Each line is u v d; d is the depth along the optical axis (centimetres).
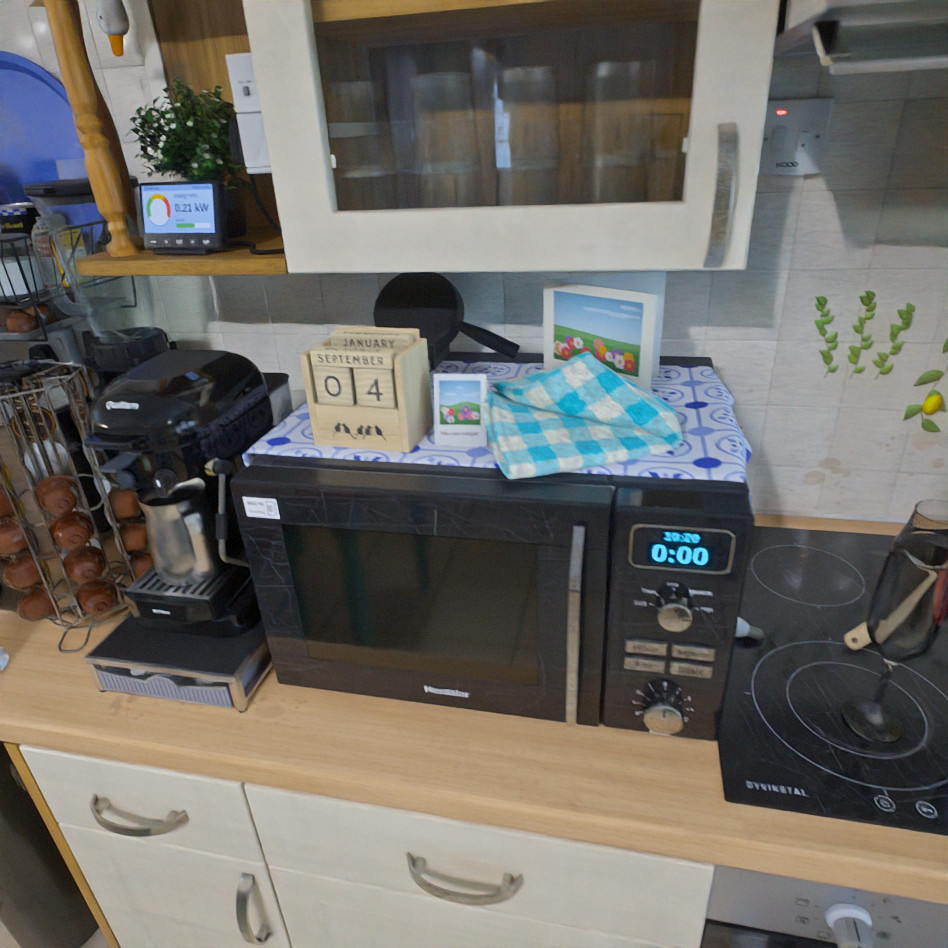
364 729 75.1
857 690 76.0
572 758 70.3
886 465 103.7
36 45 102.6
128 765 77.6
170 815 78.8
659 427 66.4
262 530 69.3
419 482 65.2
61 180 90.4
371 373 67.4
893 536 102.7
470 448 70.7
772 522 108.8
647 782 67.3
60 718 78.7
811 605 89.4
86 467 108.5
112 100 103.9
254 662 82.1
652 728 67.3
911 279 91.4
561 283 78.4
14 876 125.9
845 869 59.9
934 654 80.3
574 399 68.1
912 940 64.8
